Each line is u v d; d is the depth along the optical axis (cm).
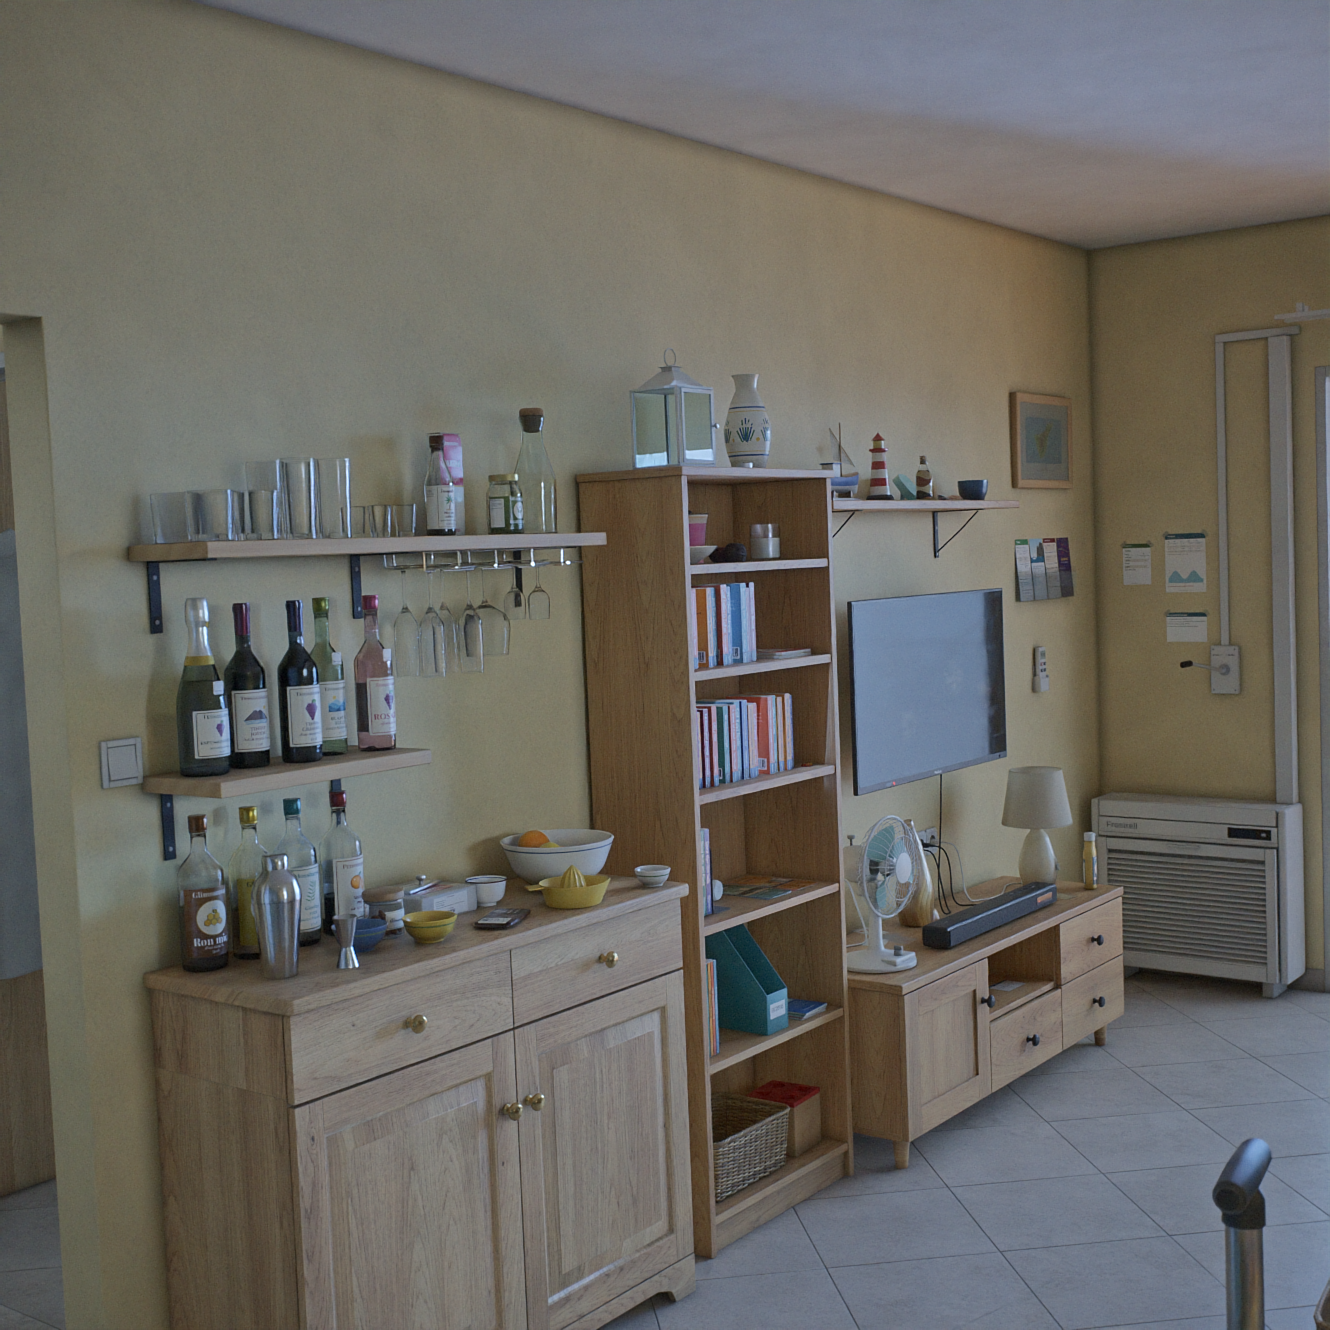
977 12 337.4
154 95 305.7
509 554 380.2
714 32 343.6
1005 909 490.3
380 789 350.0
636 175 415.0
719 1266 385.5
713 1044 396.2
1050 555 599.4
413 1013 305.4
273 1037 285.9
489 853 375.7
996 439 567.2
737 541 443.6
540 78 371.6
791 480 432.2
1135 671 625.0
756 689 443.4
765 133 428.8
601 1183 347.7
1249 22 351.3
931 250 531.4
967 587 551.7
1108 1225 399.7
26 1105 452.6
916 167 474.6
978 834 558.9
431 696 361.3
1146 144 457.8
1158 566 616.8
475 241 371.0
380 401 349.3
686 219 431.1
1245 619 599.1
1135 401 617.5
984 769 562.0
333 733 324.4
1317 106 423.8
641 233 416.7
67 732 292.8
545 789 390.2
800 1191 421.2
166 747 308.7
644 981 359.8
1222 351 595.9
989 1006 462.8
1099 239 601.9
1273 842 579.9
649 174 419.1
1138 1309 355.8
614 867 398.6
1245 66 384.6
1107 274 620.3
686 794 384.1
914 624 487.2
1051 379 600.4
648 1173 359.9
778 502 435.0
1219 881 590.5
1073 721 616.8
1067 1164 439.6
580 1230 342.5
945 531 539.8
